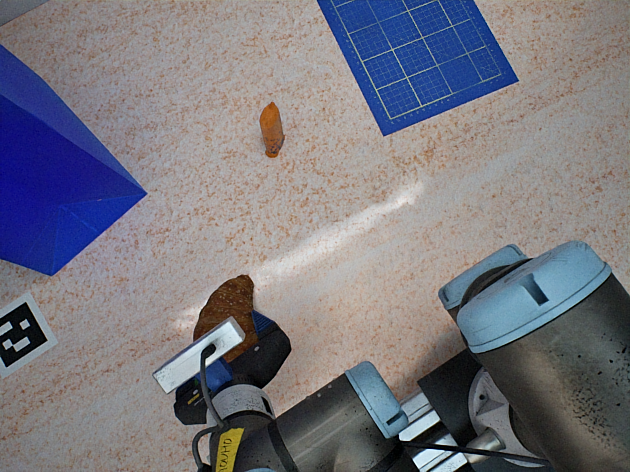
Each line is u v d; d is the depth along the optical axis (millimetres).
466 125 735
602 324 213
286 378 663
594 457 213
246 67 756
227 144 730
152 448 646
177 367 480
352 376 400
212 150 729
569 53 758
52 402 658
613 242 698
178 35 767
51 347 672
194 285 688
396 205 710
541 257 256
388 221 706
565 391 214
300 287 687
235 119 738
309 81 750
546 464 403
